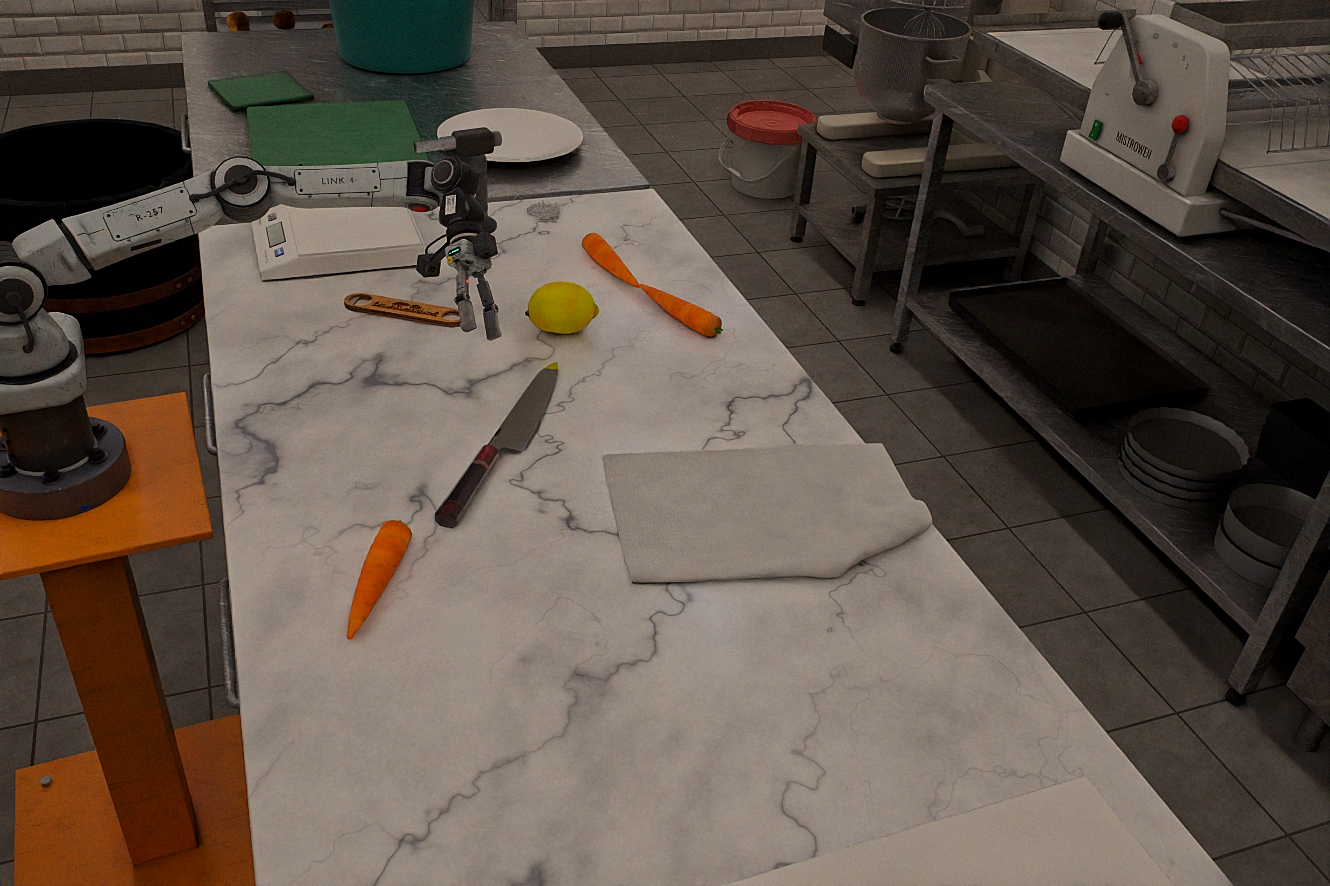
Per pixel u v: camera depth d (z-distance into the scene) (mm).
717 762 1043
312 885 919
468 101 2373
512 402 1491
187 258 3189
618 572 1241
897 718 1099
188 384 3080
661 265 1831
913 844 968
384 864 938
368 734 1044
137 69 4767
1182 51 2239
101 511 1490
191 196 1418
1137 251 3384
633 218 1966
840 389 3264
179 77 4837
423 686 1094
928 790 1033
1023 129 2800
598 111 4945
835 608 1217
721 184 4392
